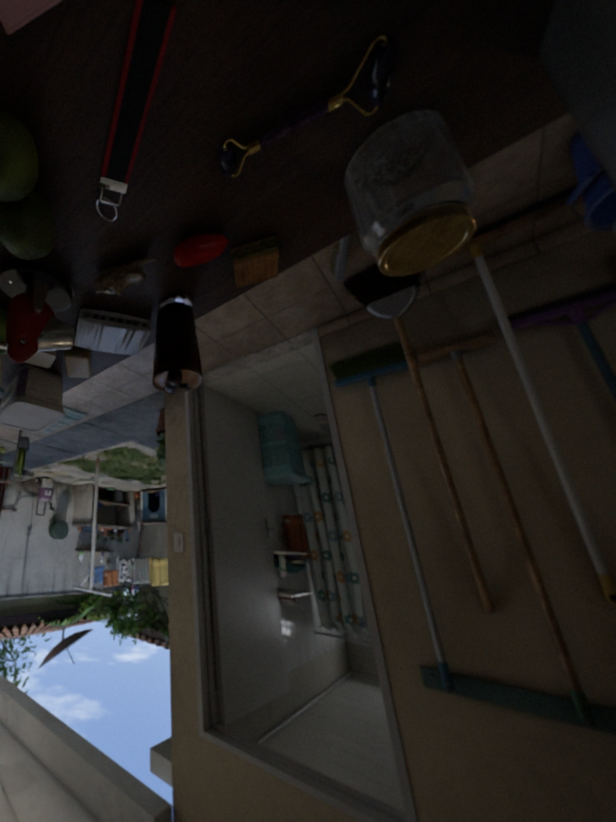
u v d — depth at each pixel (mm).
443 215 268
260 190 377
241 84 292
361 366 1509
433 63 275
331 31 260
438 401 1332
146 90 294
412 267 317
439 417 1318
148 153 346
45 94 304
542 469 1096
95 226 429
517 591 1075
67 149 346
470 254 1225
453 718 1111
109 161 350
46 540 6201
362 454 1482
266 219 410
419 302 1459
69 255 474
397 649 1250
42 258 480
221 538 2137
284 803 1393
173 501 2218
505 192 1088
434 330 1396
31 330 471
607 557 969
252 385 2417
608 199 939
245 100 302
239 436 2613
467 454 1235
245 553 2280
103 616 7401
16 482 6052
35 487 6292
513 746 1011
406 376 1430
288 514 3283
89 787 1993
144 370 2286
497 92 290
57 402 783
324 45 268
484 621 1111
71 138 336
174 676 1908
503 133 318
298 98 300
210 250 420
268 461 2786
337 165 350
